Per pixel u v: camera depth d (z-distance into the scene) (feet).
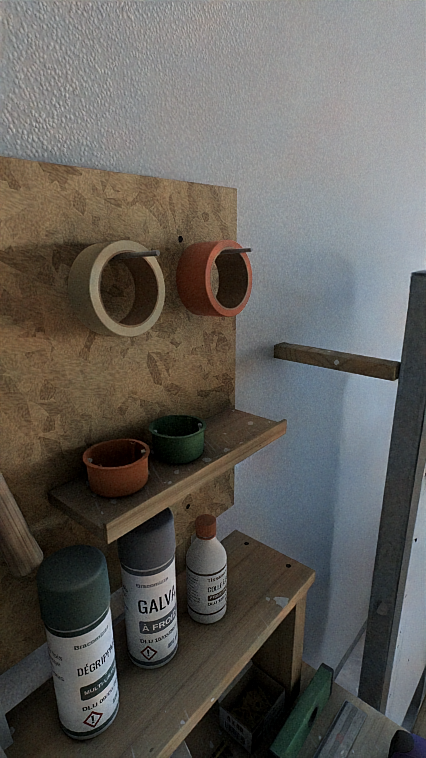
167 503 1.554
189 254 1.762
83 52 1.524
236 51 2.093
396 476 2.557
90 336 1.590
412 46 3.648
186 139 1.959
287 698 2.500
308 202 2.859
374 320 4.198
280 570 2.299
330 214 3.119
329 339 3.507
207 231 1.956
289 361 3.073
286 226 2.715
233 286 1.942
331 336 3.525
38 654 1.878
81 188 1.451
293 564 2.341
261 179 2.431
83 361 1.587
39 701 1.651
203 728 2.413
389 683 2.943
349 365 2.547
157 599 1.678
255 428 2.090
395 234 4.186
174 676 1.744
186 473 1.692
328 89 2.782
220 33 1.993
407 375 2.378
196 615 1.971
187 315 1.961
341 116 2.972
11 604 1.552
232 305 1.876
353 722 2.433
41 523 1.583
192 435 1.714
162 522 1.637
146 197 1.662
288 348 2.790
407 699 3.768
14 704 1.832
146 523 1.631
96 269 1.355
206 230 1.950
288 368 3.082
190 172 2.016
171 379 1.961
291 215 2.734
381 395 4.805
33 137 1.450
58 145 1.520
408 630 3.104
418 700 5.068
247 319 2.586
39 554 1.440
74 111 1.540
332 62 2.757
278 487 3.319
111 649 1.520
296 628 2.350
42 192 1.354
